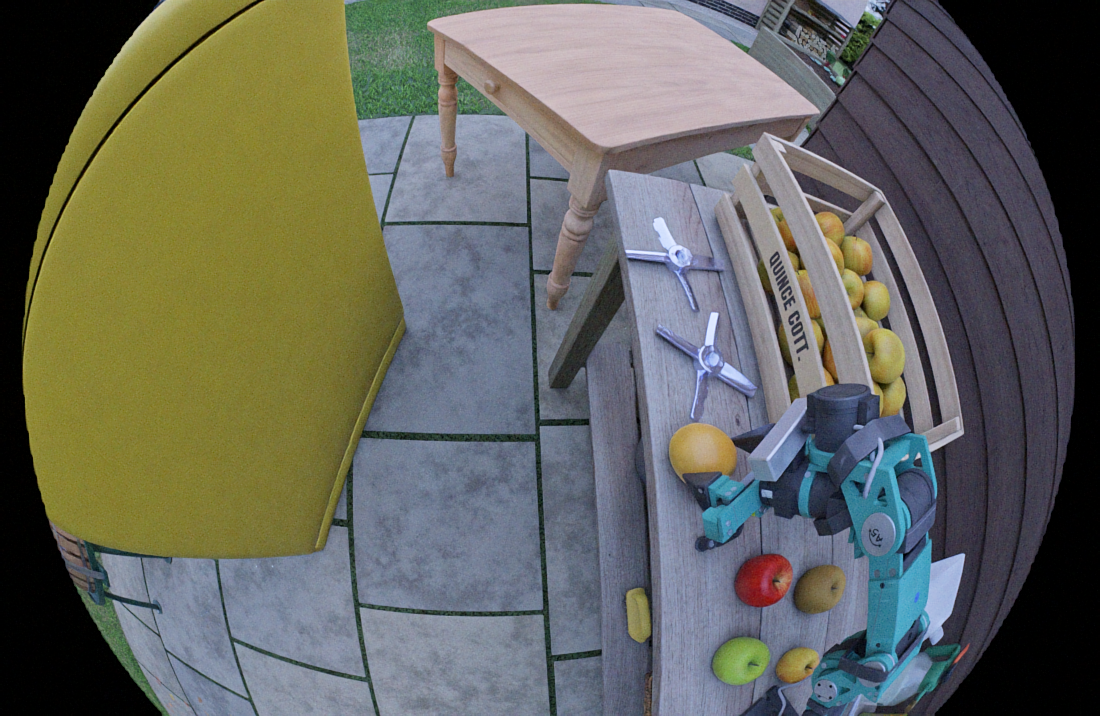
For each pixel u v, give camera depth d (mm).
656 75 898
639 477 1038
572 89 786
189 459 389
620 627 873
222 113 270
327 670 829
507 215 1562
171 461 343
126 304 225
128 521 224
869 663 154
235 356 484
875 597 184
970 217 346
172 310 316
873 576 195
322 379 818
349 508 1077
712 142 961
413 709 834
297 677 777
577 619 1057
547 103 744
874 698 123
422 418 1223
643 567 946
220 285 406
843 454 235
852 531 238
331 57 408
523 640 1007
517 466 1217
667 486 451
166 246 273
